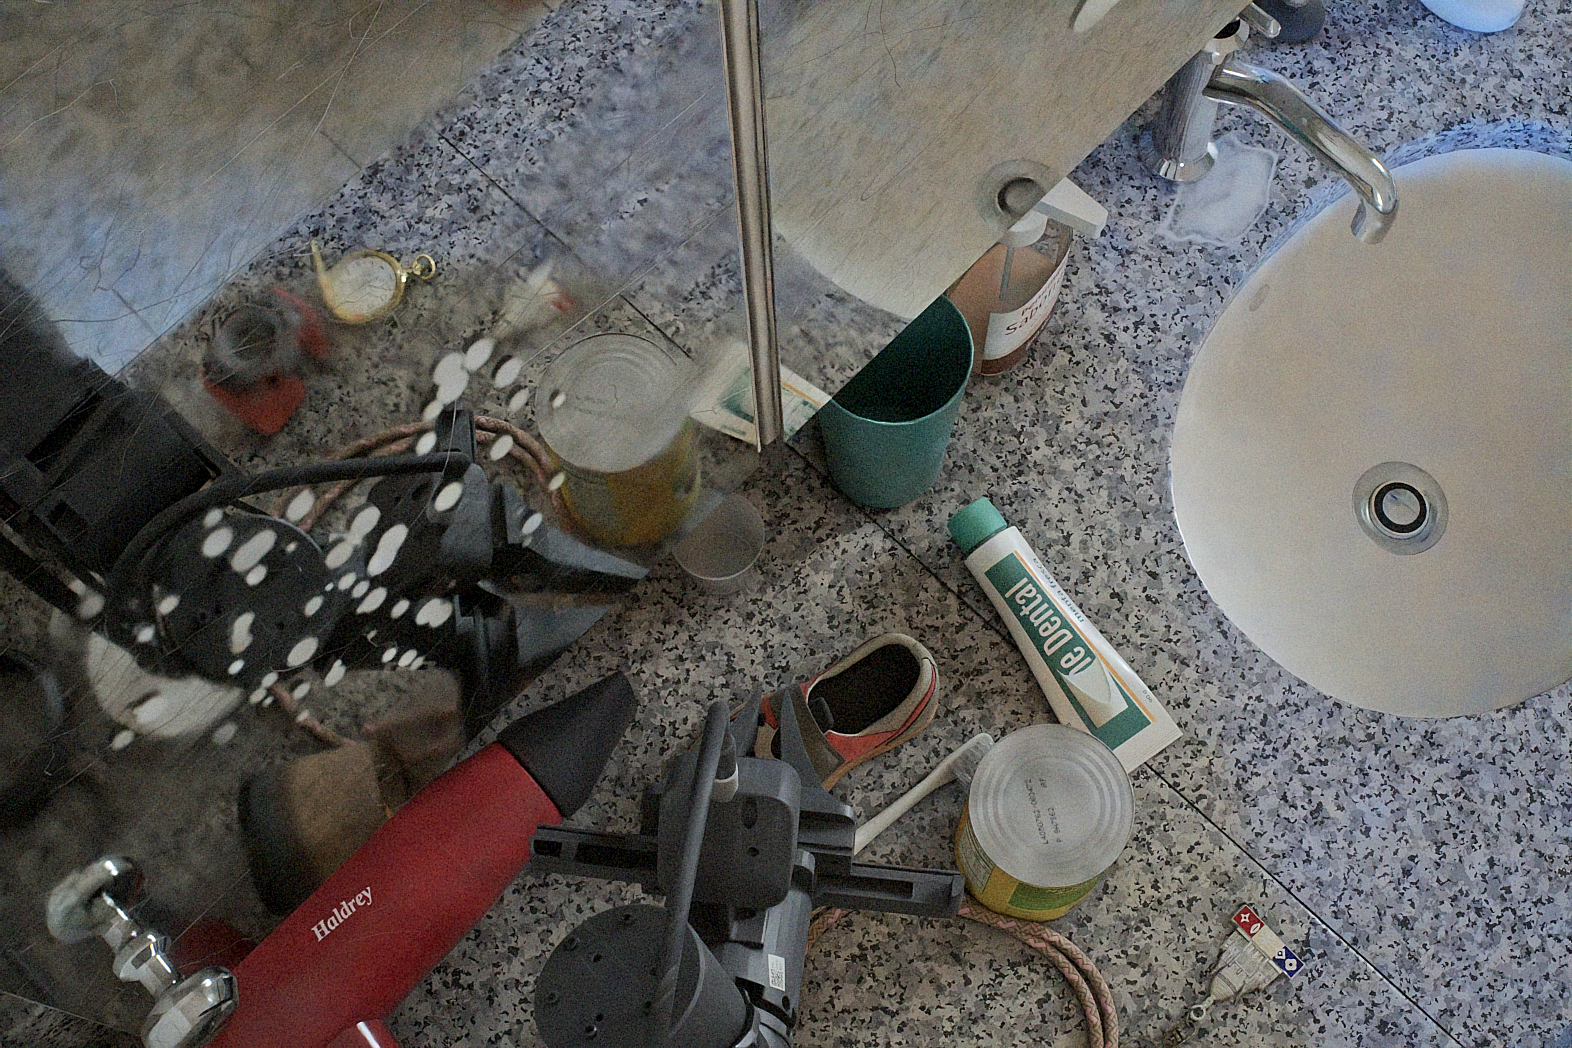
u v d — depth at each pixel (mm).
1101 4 610
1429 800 929
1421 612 1146
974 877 881
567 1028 592
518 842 872
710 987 594
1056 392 1020
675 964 551
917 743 945
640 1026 583
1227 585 1150
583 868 721
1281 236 1067
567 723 883
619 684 889
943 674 959
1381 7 1120
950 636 966
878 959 903
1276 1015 889
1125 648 963
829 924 905
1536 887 910
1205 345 1101
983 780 835
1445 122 1087
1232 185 1069
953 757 931
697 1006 585
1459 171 1142
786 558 984
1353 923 906
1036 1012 892
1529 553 1158
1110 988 896
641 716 952
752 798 626
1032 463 1003
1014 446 1007
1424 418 1198
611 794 936
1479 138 1103
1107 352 1029
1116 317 1037
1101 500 995
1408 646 1136
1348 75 1100
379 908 837
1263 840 923
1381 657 1133
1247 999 892
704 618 972
